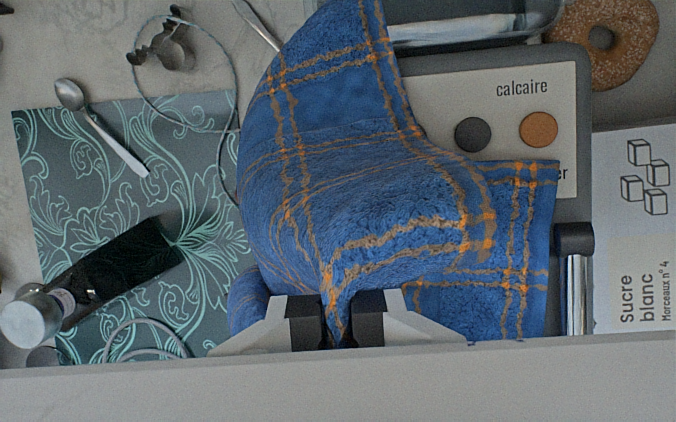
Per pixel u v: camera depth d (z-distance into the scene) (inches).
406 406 3.59
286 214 7.76
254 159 10.00
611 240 17.70
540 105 10.18
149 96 22.27
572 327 10.27
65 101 22.75
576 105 10.15
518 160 10.27
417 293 10.87
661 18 18.28
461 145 10.43
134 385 4.02
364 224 6.19
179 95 21.87
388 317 5.55
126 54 21.16
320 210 7.05
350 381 3.89
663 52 18.46
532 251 10.62
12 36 22.90
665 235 17.36
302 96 10.68
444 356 4.11
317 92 10.66
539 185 10.26
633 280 17.81
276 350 5.50
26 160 23.78
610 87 18.27
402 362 4.08
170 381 4.04
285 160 9.46
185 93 21.95
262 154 9.96
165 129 22.27
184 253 23.20
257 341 5.21
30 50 22.87
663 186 17.09
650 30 17.58
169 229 23.12
